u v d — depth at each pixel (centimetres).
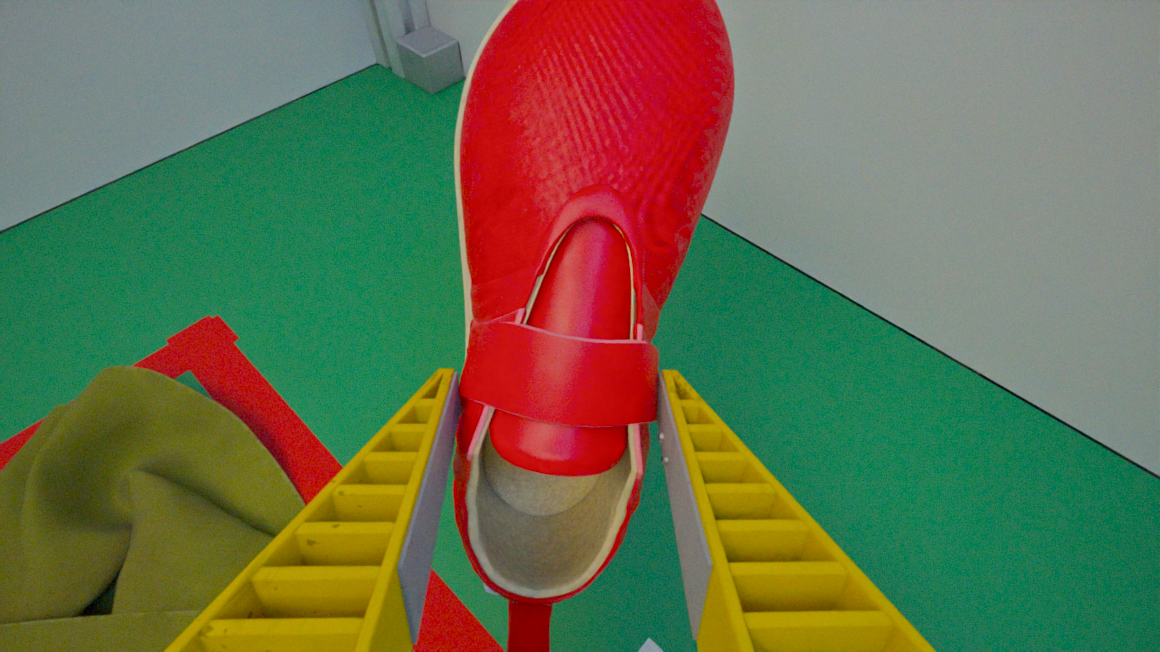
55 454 29.6
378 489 13.4
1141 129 24.4
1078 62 24.6
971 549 29.8
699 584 12.7
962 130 29.1
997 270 31.8
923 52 28.3
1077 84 25.0
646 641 27.3
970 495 31.5
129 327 38.3
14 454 32.9
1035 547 29.9
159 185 46.7
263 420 34.2
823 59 31.8
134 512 28.4
